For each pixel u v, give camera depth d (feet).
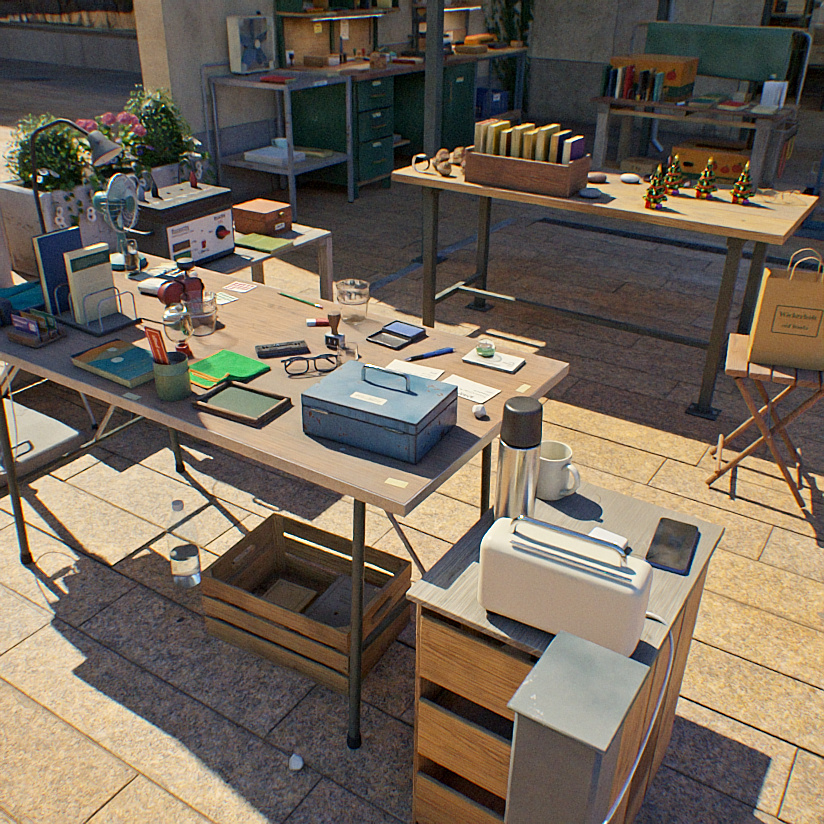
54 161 14.355
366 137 19.820
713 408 11.024
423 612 4.793
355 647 5.828
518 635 4.407
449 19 25.554
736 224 9.734
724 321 10.284
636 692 3.015
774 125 17.656
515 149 10.953
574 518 5.341
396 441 5.104
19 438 9.725
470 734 4.941
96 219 15.061
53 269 6.926
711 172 10.621
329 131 19.881
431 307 12.632
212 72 18.357
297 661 6.783
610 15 28.482
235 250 10.127
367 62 21.198
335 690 6.697
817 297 8.271
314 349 6.616
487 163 11.090
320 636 6.506
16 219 14.739
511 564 4.266
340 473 5.032
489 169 11.108
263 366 6.247
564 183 10.622
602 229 18.493
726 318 10.263
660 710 5.317
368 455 5.219
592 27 28.951
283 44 19.620
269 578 7.857
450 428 5.490
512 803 3.182
